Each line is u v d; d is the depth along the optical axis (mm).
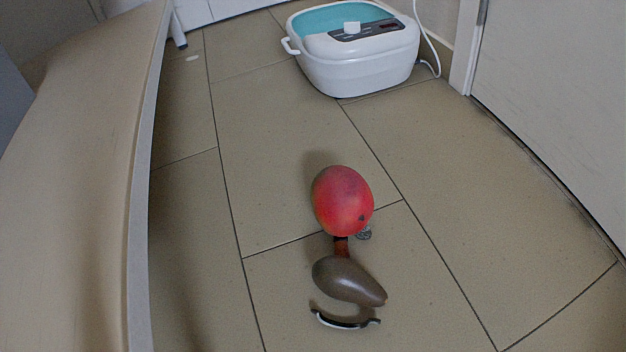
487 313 387
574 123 429
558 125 467
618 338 304
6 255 278
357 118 697
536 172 531
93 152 380
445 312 401
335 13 894
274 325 425
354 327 399
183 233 553
